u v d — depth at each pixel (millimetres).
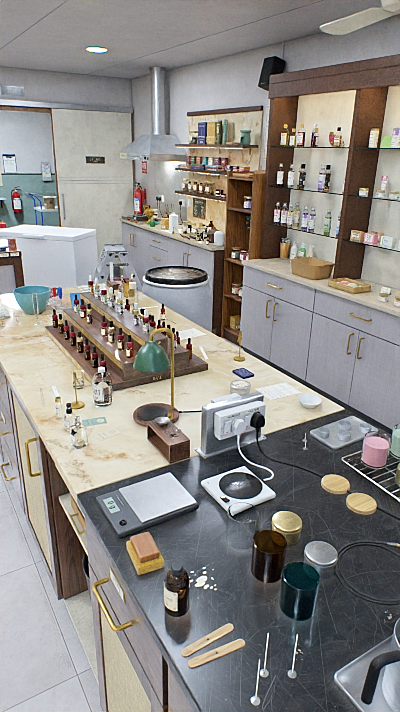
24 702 1694
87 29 3805
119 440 1513
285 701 807
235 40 4056
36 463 1843
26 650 1869
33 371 1959
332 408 1734
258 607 972
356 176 3431
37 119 9434
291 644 900
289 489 1313
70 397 1764
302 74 3571
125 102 6542
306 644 901
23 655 1850
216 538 1141
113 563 1082
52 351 2153
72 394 1785
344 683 832
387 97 3333
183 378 1932
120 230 7038
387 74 2995
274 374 1986
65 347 2118
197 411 1682
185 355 1926
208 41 4120
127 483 1320
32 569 2226
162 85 5574
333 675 849
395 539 1152
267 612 962
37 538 2175
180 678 842
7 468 2648
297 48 3952
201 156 5375
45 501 1786
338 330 3500
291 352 3985
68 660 1836
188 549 1108
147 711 1134
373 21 2166
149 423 1492
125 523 1146
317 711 794
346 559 1092
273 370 2022
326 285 3580
